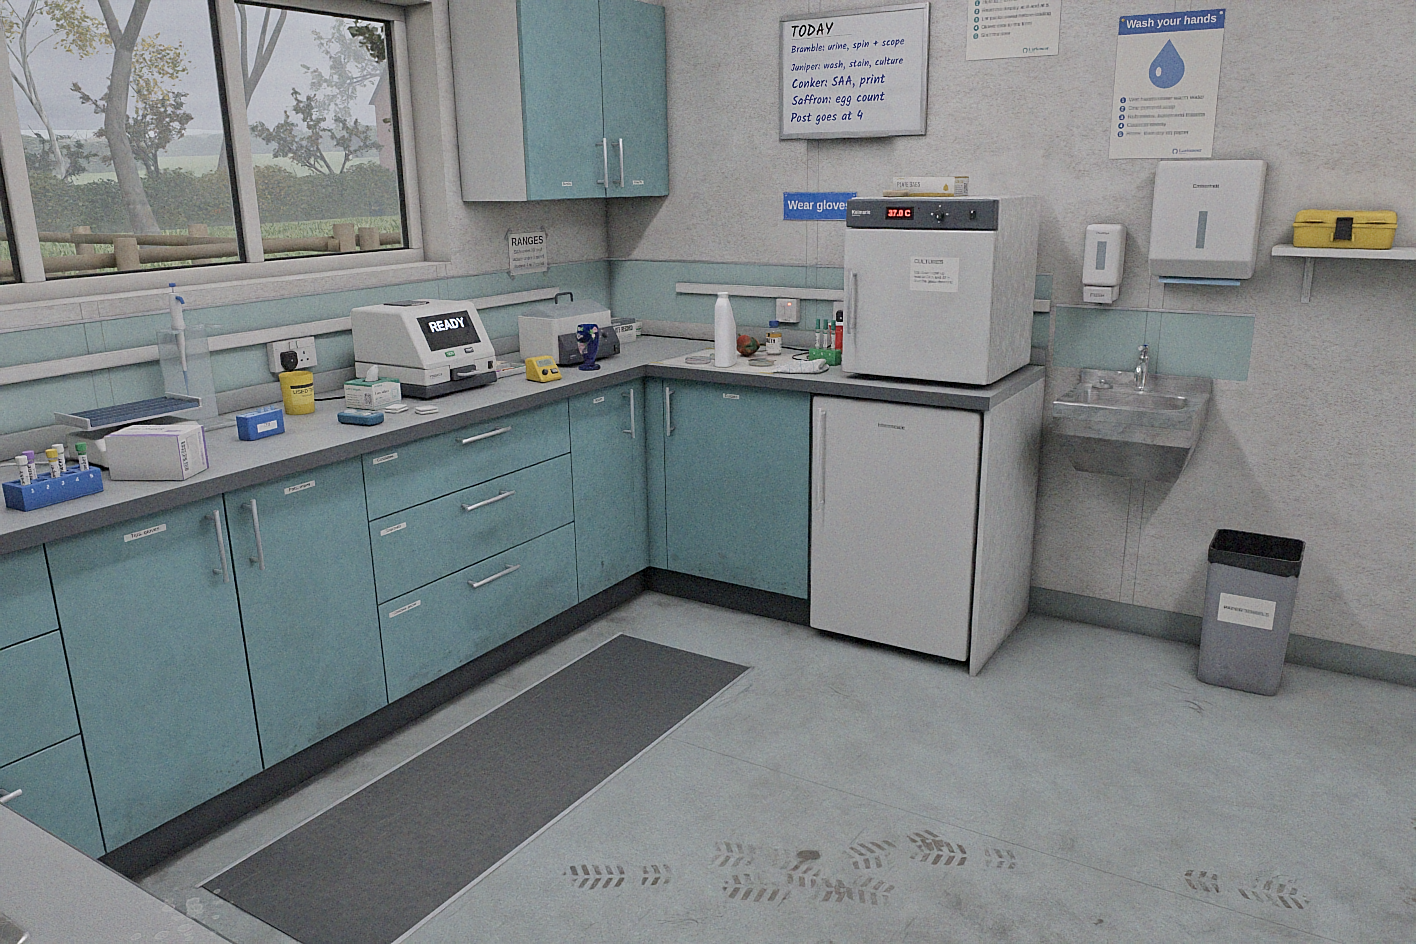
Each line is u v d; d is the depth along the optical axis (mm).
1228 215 3055
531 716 3112
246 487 2452
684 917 2257
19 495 2100
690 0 3945
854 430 3344
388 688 2915
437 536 2999
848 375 3430
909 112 3597
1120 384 3441
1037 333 3560
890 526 3357
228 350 2998
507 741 2974
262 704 2568
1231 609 3151
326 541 2669
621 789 2738
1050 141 3391
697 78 4007
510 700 3210
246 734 2540
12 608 2041
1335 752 2850
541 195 3558
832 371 3504
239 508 2444
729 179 4038
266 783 2686
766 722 3066
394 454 2823
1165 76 3169
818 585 3553
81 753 2196
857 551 3442
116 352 2707
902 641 3433
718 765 2844
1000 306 3157
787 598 3735
